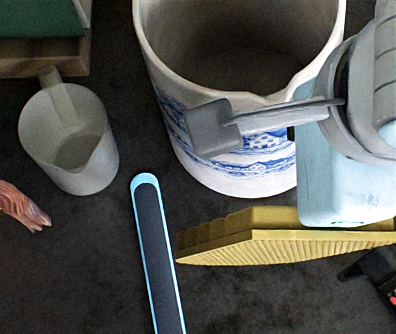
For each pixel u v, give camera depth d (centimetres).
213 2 82.9
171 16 79.7
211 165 81.0
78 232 87.4
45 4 84.1
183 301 84.7
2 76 92.5
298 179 56.0
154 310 84.1
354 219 53.1
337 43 69.3
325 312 83.8
